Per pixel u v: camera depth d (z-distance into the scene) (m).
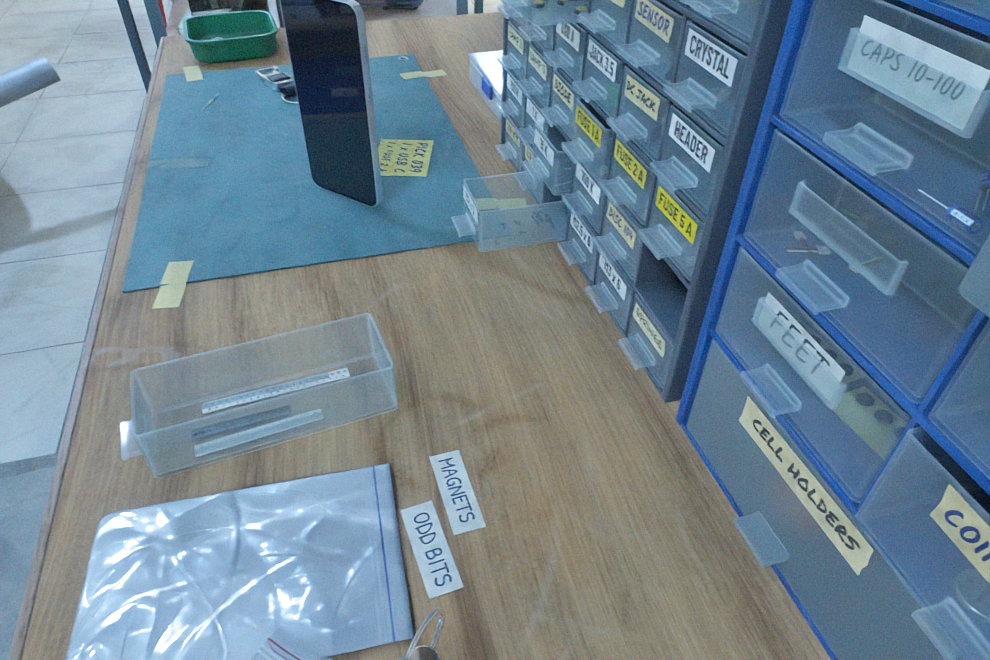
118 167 2.301
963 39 0.281
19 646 0.303
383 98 0.761
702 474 0.378
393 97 0.764
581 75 0.459
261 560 0.334
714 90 0.357
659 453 0.389
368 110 0.523
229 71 0.817
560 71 0.492
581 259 0.528
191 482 0.370
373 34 0.931
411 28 0.952
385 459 0.383
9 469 1.352
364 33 0.489
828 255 0.304
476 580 0.329
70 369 1.568
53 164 2.311
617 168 0.443
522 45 0.563
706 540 0.347
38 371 1.562
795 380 0.325
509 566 0.334
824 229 0.320
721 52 0.304
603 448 0.391
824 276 0.292
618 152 0.423
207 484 0.369
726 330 0.353
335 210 0.580
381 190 0.573
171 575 0.328
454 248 0.543
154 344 0.453
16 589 1.164
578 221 0.508
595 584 0.328
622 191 0.442
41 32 3.328
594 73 0.459
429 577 0.329
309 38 0.515
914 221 0.220
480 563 0.336
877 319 0.270
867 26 0.225
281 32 0.933
